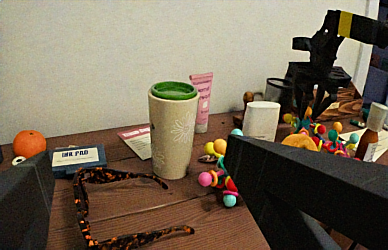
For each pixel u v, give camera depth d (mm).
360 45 929
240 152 69
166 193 405
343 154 409
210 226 348
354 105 764
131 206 370
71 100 520
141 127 595
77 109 534
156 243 313
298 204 50
